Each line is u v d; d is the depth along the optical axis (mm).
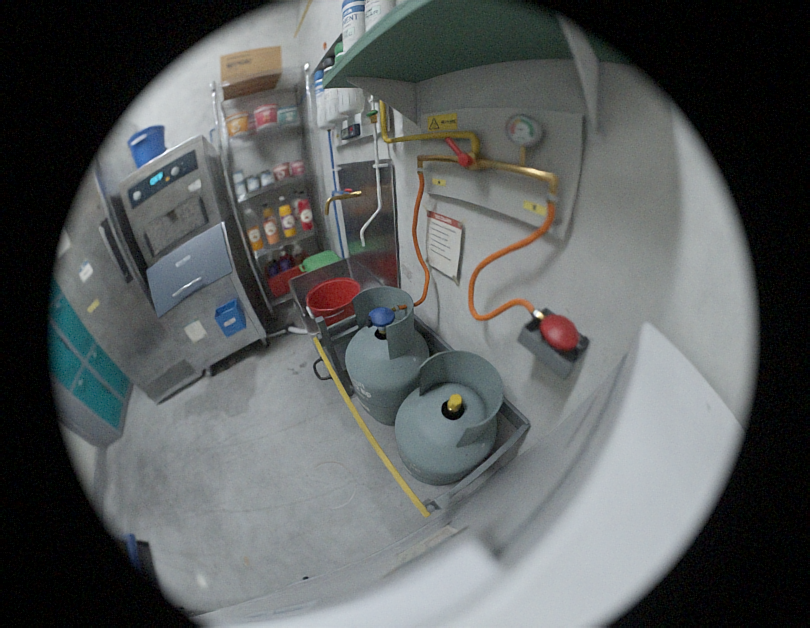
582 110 130
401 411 608
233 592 262
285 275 1427
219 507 578
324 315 977
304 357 1280
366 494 746
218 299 932
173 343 866
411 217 656
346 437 935
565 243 305
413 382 720
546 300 396
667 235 127
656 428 90
